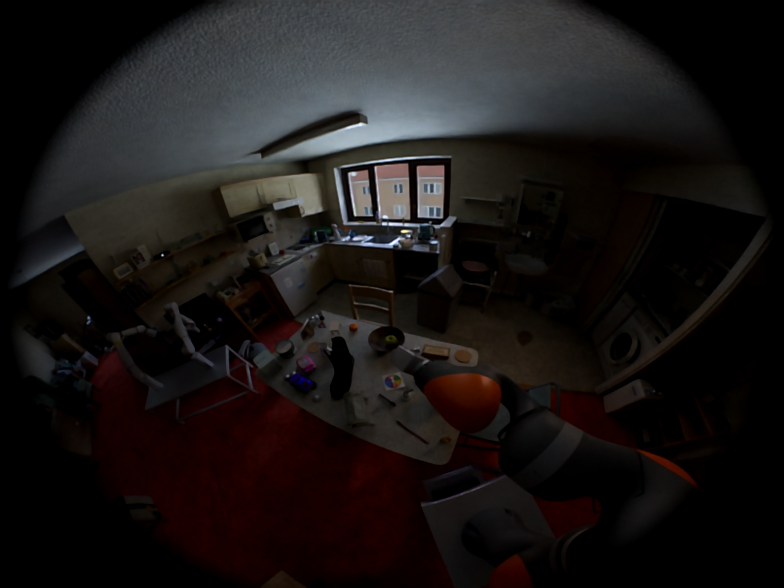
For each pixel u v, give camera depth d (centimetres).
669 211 55.3
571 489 7.1
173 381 87.9
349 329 123.0
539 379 136.7
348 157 208.1
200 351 130.1
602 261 150.8
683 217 48.1
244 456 79.5
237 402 123.7
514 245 208.5
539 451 13.2
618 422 72.2
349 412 63.0
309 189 228.0
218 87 21.2
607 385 95.8
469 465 77.5
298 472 77.9
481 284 205.0
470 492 36.4
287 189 196.2
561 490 7.7
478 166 164.7
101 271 50.7
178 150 50.5
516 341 181.9
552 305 194.9
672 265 72.2
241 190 143.0
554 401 113.6
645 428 48.9
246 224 159.7
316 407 74.5
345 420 69.3
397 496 66.7
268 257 225.8
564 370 138.1
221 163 111.6
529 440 15.4
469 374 30.3
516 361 159.6
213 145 68.2
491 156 151.0
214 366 110.4
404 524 47.1
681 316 52.6
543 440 14.2
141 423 63.7
